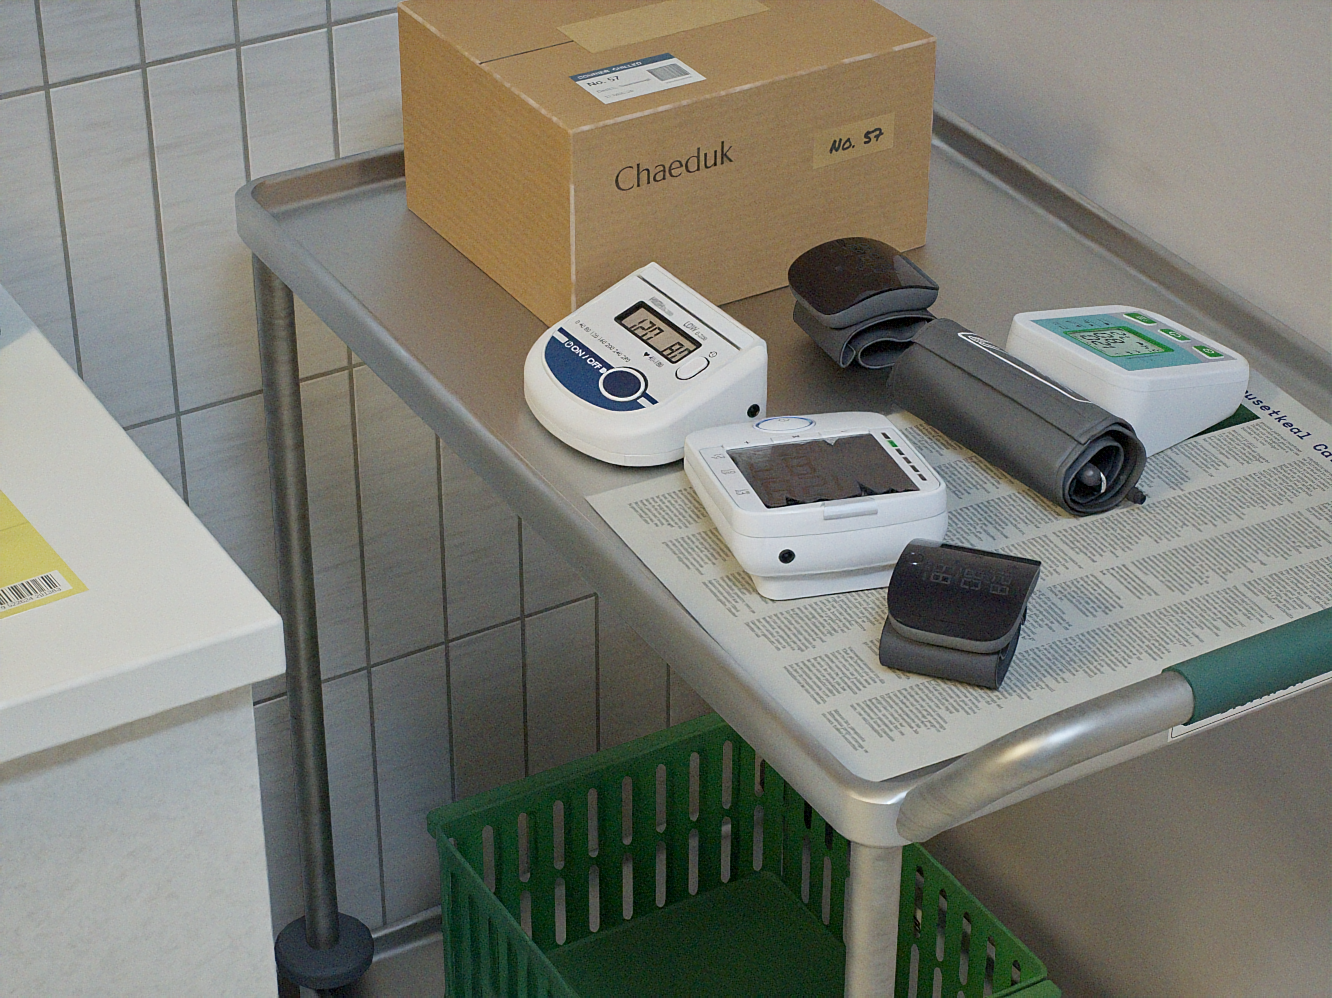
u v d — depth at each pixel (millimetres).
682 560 1623
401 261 1916
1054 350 1707
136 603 1468
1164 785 2197
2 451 1588
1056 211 1965
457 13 1887
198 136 2050
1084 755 1338
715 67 1818
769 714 1473
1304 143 1864
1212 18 1909
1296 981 2118
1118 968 2323
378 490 2274
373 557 2302
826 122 1841
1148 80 1985
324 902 2260
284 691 2319
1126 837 2262
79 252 2046
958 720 1501
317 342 2181
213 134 2056
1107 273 1904
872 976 1484
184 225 2078
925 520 1576
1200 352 1747
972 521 1657
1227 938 2180
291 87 2070
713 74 1809
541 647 2435
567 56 1831
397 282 1892
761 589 1590
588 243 1788
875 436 1656
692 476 1653
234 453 2190
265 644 1461
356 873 2448
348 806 2409
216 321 2128
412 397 1768
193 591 1477
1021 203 1986
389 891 2477
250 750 1514
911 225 1919
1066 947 2383
